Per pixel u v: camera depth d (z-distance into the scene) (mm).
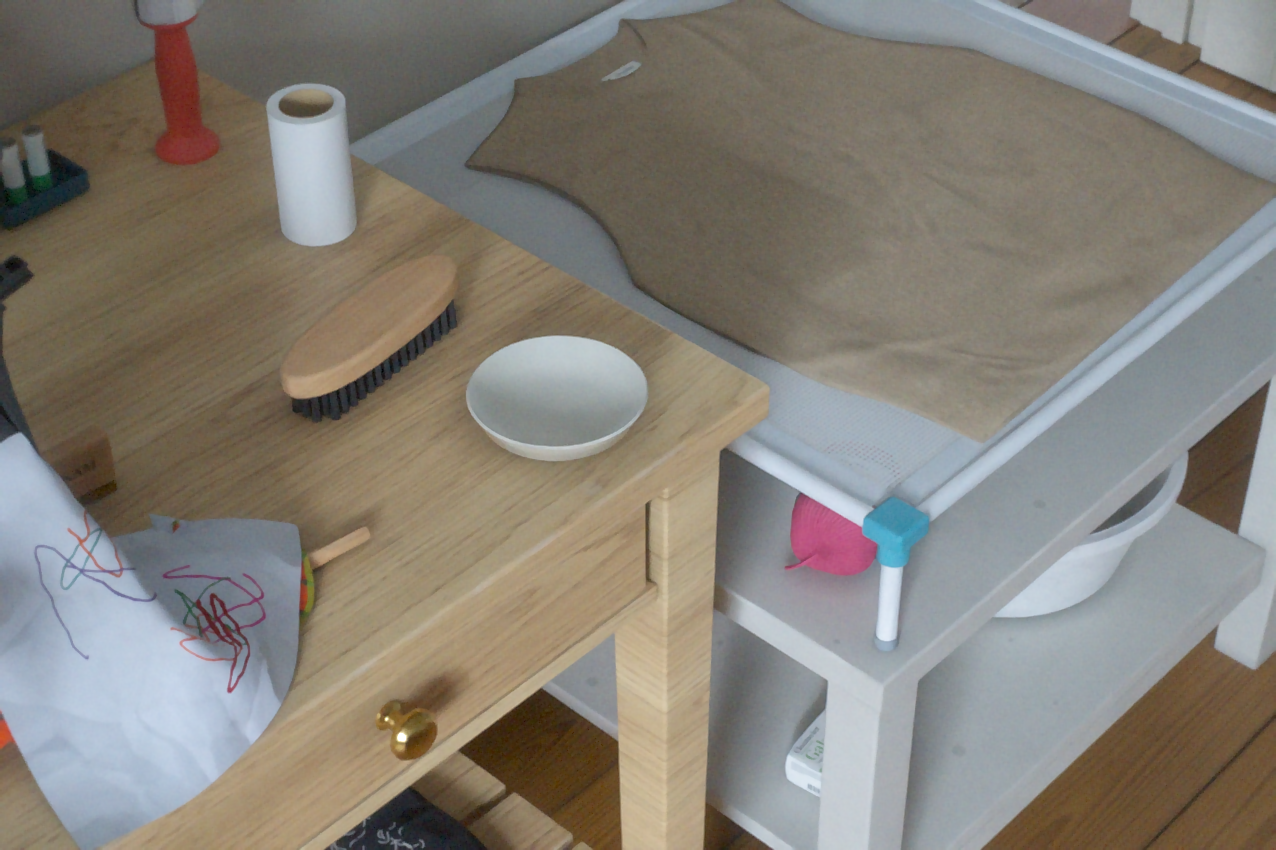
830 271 1866
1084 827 2202
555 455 1430
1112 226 1913
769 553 1794
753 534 1811
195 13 1650
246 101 1782
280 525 1381
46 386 1508
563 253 1904
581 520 1408
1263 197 1944
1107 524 2296
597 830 2202
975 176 1973
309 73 1995
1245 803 2224
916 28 2189
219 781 1252
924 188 1959
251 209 1667
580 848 1906
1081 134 2024
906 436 1719
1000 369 1764
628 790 1739
